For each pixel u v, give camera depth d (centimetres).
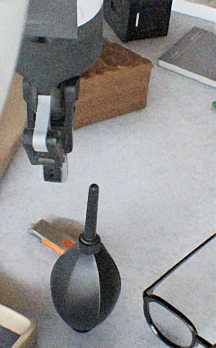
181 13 118.4
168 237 83.0
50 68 58.6
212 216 86.0
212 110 100.6
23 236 81.3
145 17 110.0
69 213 84.4
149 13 109.8
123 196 87.1
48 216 83.8
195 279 78.9
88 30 57.6
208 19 117.4
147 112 99.1
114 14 111.4
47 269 78.2
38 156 62.9
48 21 55.4
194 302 76.7
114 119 97.4
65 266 67.7
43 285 76.6
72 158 91.2
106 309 68.9
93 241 66.6
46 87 59.9
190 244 82.5
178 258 80.9
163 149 93.9
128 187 88.3
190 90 103.5
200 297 77.2
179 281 78.5
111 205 85.9
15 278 77.0
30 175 88.4
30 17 55.3
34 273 77.7
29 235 81.5
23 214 83.7
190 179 90.2
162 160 92.3
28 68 58.9
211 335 73.9
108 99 95.1
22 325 70.3
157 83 104.0
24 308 74.3
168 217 85.2
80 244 66.7
